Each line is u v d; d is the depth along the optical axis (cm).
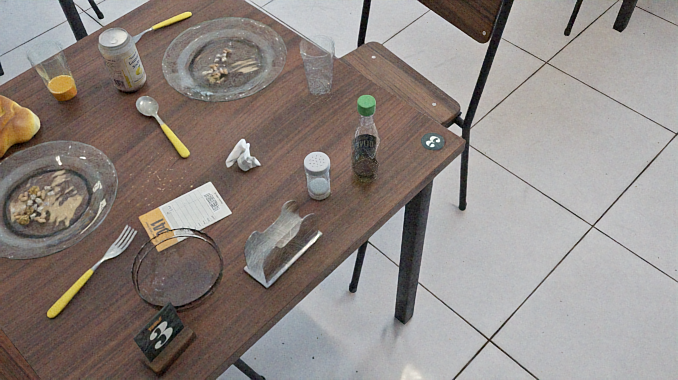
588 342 174.9
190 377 94.7
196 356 96.6
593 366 170.8
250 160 117.4
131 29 142.5
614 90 231.2
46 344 98.5
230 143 121.8
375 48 180.7
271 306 101.2
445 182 208.6
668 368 170.0
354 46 249.2
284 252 102.1
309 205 112.6
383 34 253.0
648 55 241.5
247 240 99.6
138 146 121.9
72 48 139.3
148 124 125.3
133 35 141.3
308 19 259.7
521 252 192.2
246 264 105.9
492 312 180.9
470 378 169.8
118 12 265.7
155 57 136.8
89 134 124.1
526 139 218.6
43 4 270.1
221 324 99.6
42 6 269.4
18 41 256.4
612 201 202.4
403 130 122.5
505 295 183.9
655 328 176.8
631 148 214.9
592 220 198.3
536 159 213.3
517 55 243.6
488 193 205.5
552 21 254.7
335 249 107.1
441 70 239.9
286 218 105.8
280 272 104.2
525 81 235.2
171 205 113.2
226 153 120.3
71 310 101.8
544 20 255.2
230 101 128.4
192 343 97.9
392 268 190.2
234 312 100.8
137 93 130.5
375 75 174.2
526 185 207.0
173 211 112.4
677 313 179.2
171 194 114.9
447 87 234.5
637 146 215.4
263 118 125.4
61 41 255.7
